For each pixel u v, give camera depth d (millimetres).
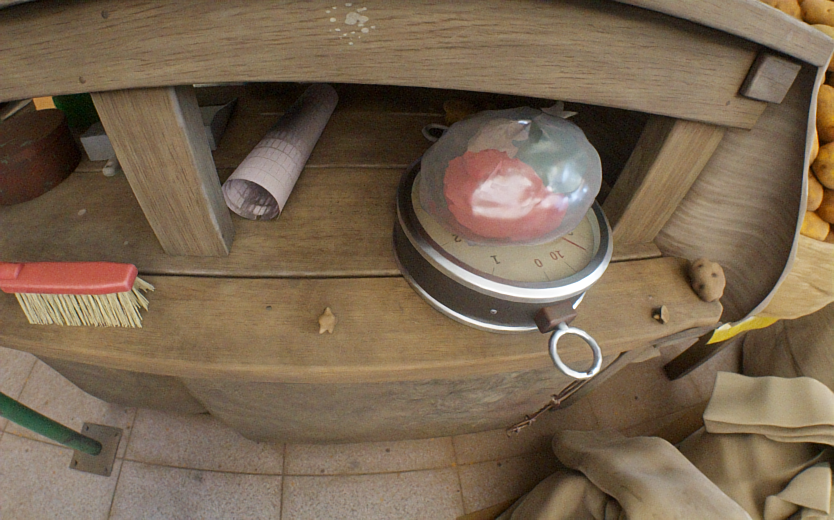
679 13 179
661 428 701
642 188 355
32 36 181
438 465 678
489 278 290
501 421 642
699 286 353
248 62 218
